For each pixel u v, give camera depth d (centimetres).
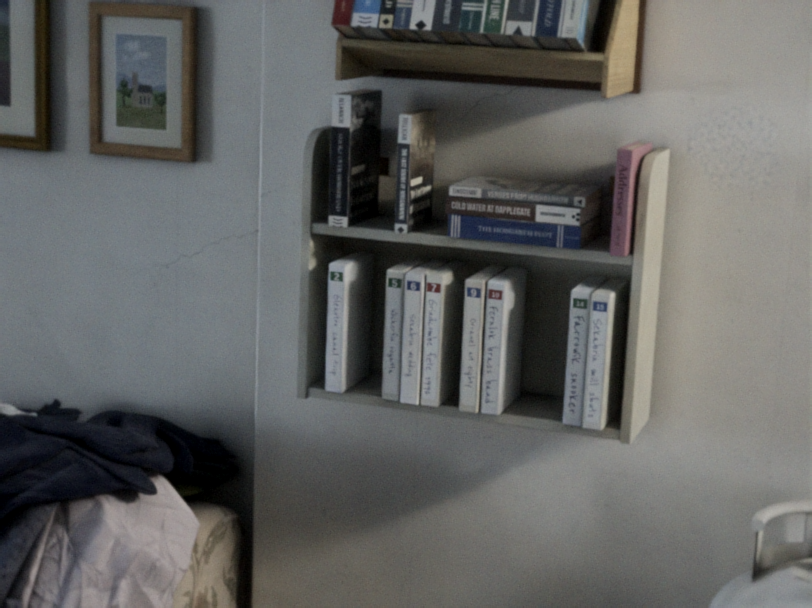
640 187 209.3
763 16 213.4
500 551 243.1
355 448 248.3
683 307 225.3
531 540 240.9
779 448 224.5
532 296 232.4
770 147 216.5
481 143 231.0
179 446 250.0
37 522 230.6
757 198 218.5
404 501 247.2
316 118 239.4
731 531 229.4
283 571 257.5
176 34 252.4
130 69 256.6
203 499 269.5
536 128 227.6
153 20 253.4
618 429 217.5
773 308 220.8
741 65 215.7
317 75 237.9
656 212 216.3
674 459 230.3
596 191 219.8
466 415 225.0
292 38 238.2
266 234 246.3
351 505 250.6
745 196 219.1
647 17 218.9
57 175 266.8
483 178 227.2
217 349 262.7
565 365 232.8
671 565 233.7
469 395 222.0
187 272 261.7
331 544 253.3
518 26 201.4
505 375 222.7
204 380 264.7
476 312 219.1
